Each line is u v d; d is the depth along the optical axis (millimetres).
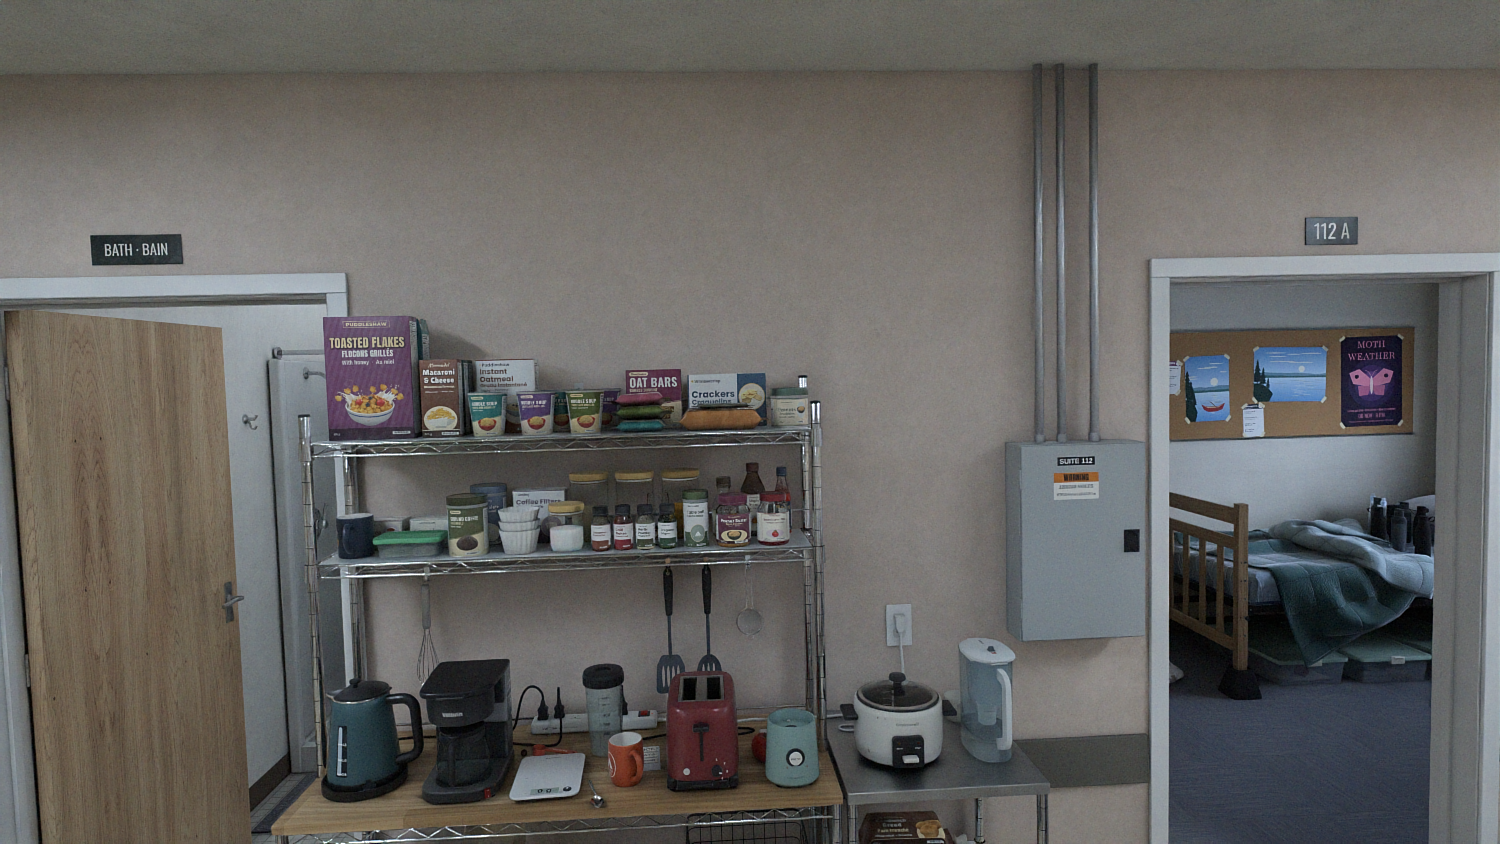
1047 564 2194
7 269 2101
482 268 2170
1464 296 2405
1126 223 2265
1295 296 5566
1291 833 3215
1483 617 2380
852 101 2204
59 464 2376
